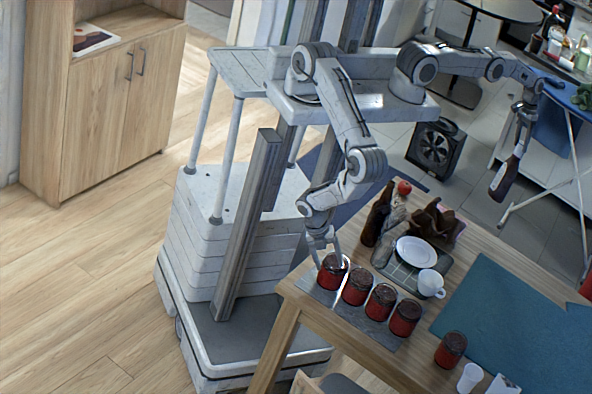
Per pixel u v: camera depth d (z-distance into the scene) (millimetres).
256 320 2670
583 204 3435
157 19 3467
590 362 1745
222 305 2608
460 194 3737
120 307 3020
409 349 1865
